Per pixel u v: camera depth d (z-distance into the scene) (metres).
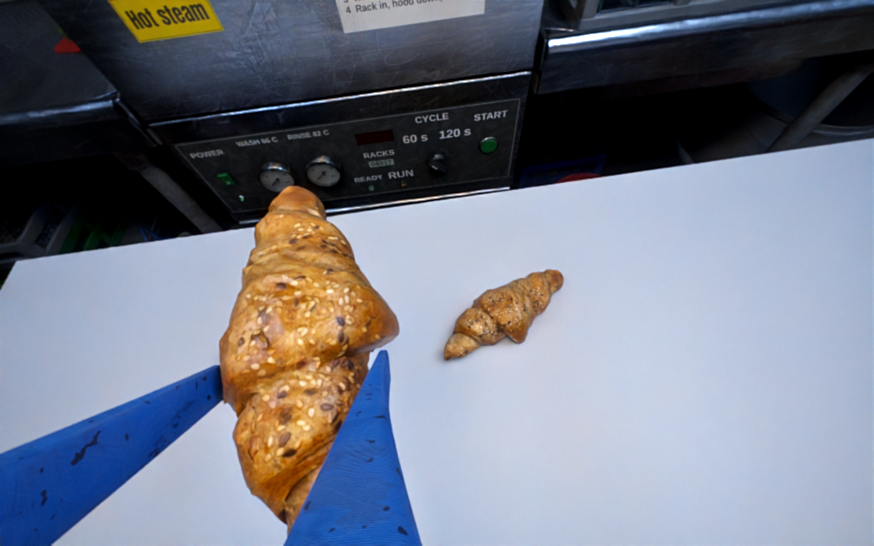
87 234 1.251
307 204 0.177
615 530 0.312
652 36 0.542
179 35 0.492
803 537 0.300
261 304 0.123
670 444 0.341
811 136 0.909
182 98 0.569
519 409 0.367
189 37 0.495
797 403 0.349
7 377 0.433
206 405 0.123
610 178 0.509
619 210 0.481
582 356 0.389
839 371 0.360
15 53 0.775
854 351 0.368
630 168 1.580
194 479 0.360
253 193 0.763
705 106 1.599
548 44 0.545
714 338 0.387
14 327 0.468
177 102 0.574
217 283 0.476
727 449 0.335
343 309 0.125
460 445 0.355
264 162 0.694
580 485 0.331
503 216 0.492
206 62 0.526
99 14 0.462
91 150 0.630
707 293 0.413
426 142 0.691
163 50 0.506
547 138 1.571
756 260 0.428
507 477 0.339
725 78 0.731
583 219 0.478
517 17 0.514
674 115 1.629
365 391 0.089
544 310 0.398
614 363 0.382
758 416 0.346
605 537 0.310
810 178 0.481
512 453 0.348
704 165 0.507
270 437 0.107
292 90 0.575
